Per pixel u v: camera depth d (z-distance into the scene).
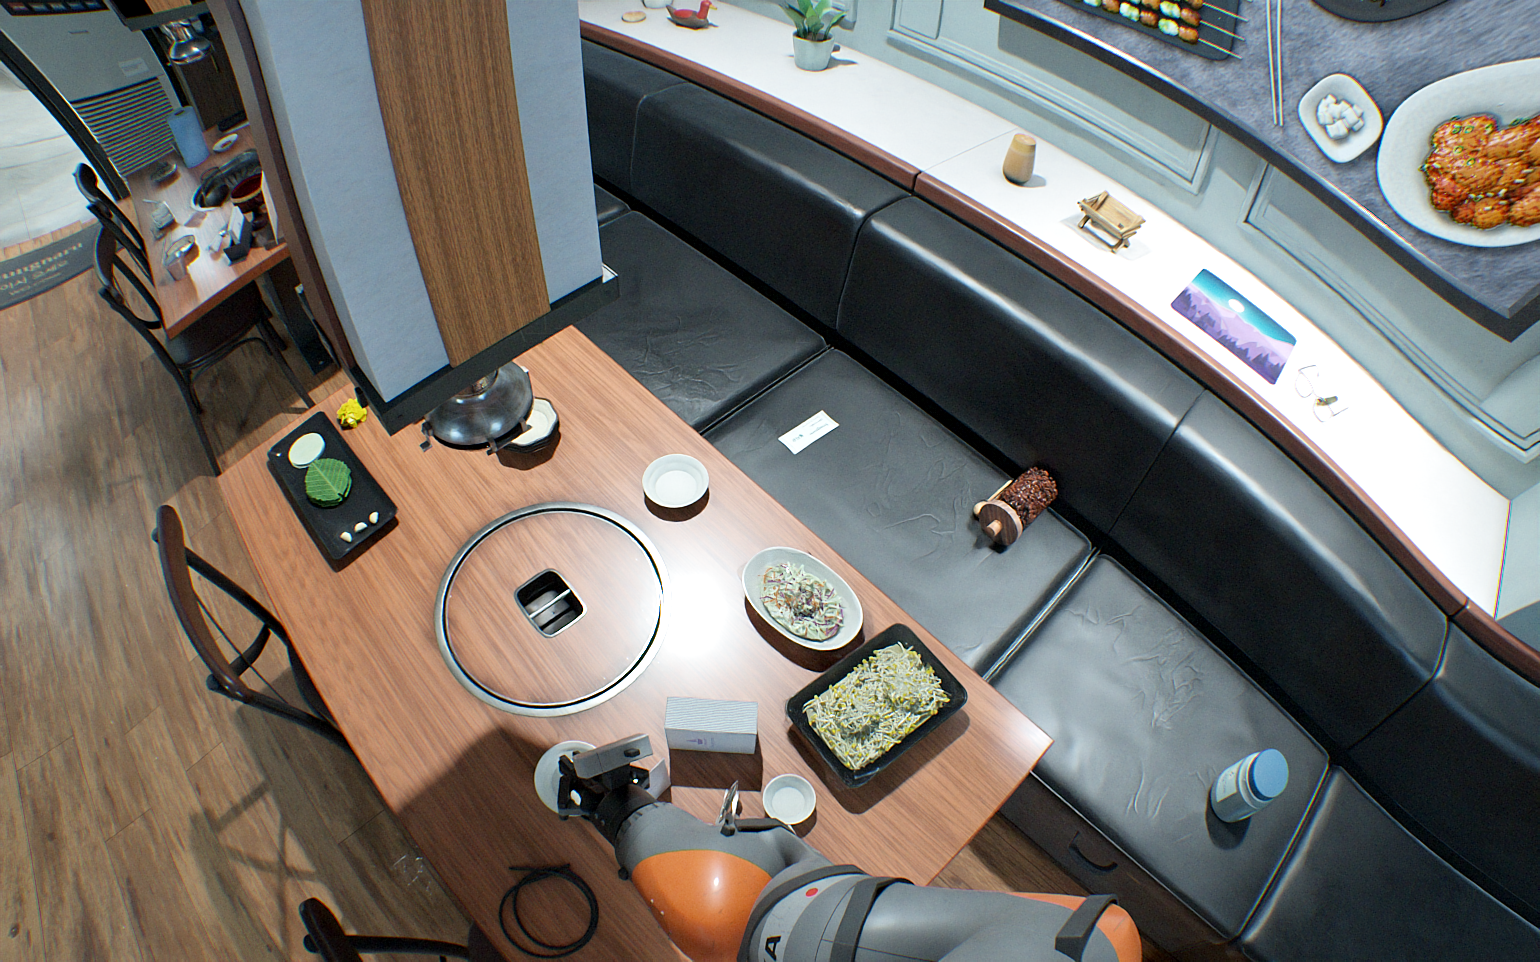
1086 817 1.372
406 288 0.578
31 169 3.723
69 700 1.720
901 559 1.675
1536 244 1.059
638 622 1.262
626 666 1.216
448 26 0.439
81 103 2.811
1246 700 1.494
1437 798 1.181
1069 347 1.569
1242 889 1.232
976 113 2.070
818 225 1.880
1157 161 1.769
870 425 1.887
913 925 0.525
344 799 1.715
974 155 1.912
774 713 1.183
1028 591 1.644
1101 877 1.518
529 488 1.401
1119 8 1.493
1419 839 1.345
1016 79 1.932
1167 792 1.375
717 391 1.932
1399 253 1.260
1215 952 1.303
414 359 0.630
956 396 1.829
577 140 0.609
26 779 1.573
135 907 1.420
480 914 0.967
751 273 2.155
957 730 1.176
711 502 1.403
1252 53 1.294
